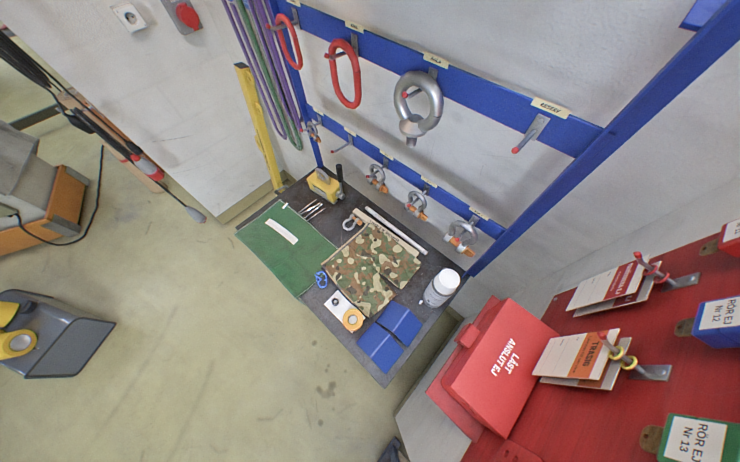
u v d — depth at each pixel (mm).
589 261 573
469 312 1340
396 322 691
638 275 321
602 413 267
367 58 501
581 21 359
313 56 832
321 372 1425
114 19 956
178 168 1450
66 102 1670
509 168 598
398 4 524
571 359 320
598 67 378
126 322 1592
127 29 972
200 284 1705
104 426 1327
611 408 262
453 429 579
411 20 528
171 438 1294
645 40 331
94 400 1387
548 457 287
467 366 413
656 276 314
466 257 996
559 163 510
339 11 640
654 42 327
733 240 232
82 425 1332
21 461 1264
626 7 324
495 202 699
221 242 1863
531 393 397
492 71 484
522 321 445
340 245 870
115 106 1101
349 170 1214
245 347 1501
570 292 520
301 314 1588
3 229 1775
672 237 385
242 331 1546
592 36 362
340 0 616
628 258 448
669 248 374
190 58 1194
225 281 1711
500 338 432
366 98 787
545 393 368
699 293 266
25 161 1718
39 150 2423
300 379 1411
